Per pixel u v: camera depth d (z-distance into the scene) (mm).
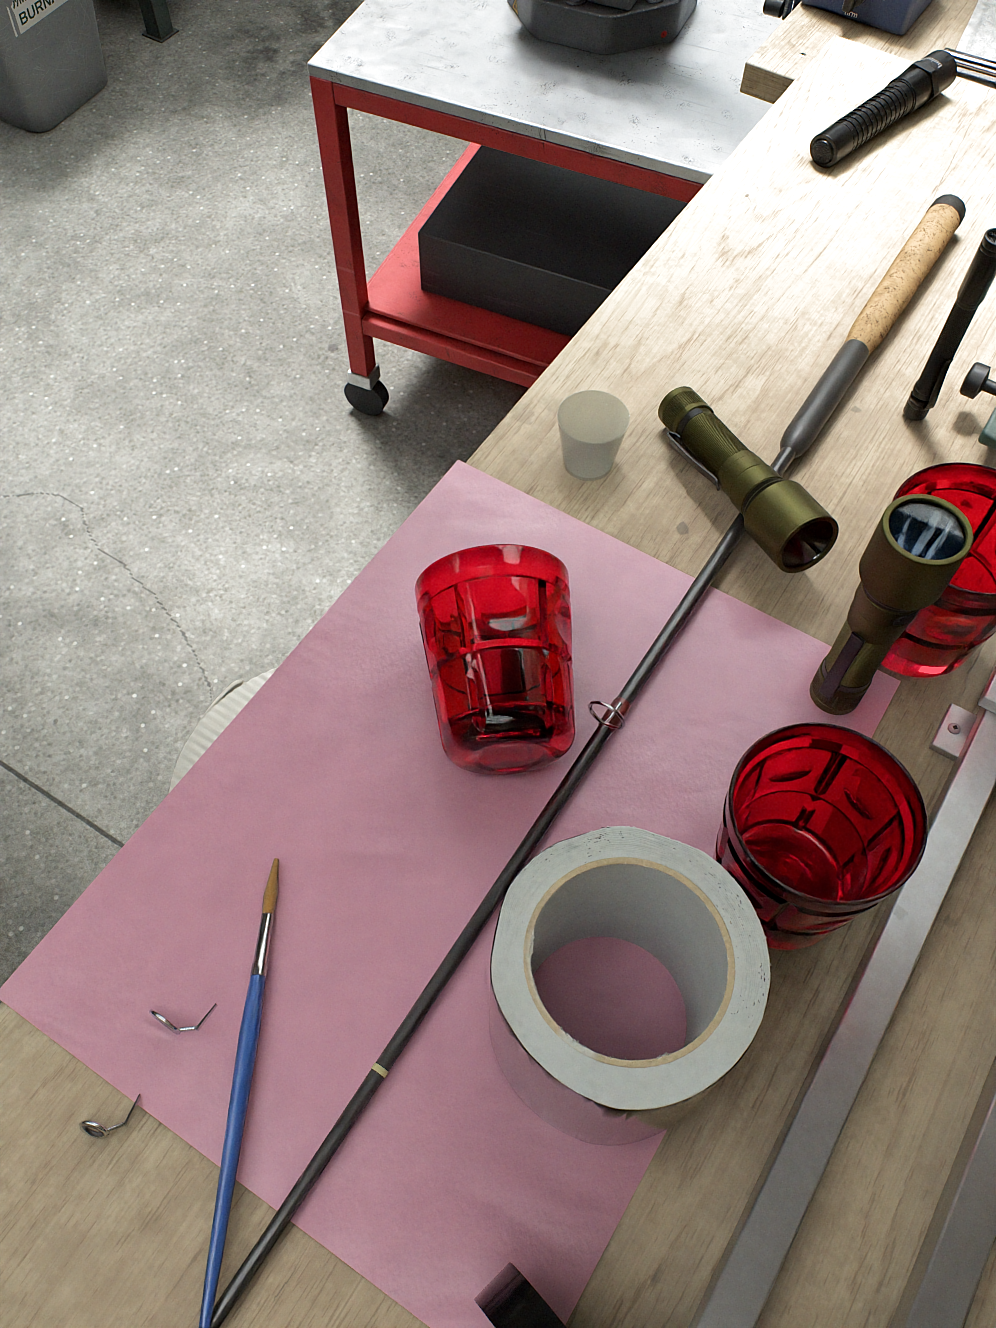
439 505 669
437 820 564
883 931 517
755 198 822
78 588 1604
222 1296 449
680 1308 455
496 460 689
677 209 1556
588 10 1263
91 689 1518
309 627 1573
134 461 1728
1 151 2125
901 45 1032
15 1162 481
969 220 811
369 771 577
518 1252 464
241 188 2074
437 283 1588
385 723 592
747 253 790
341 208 1443
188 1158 482
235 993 518
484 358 1565
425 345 1590
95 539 1650
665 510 669
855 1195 477
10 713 1498
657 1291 458
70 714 1498
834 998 520
